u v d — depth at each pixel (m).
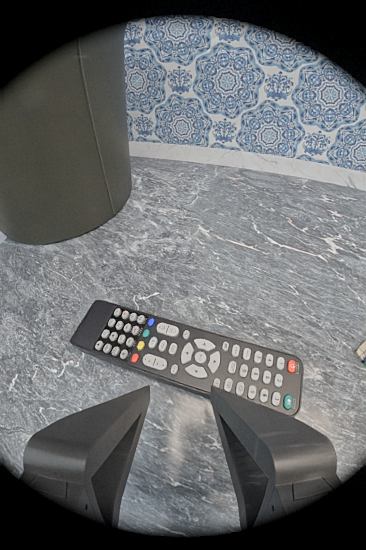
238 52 0.311
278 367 0.166
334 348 0.194
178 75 0.366
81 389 0.183
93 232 0.304
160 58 0.350
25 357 0.200
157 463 0.149
